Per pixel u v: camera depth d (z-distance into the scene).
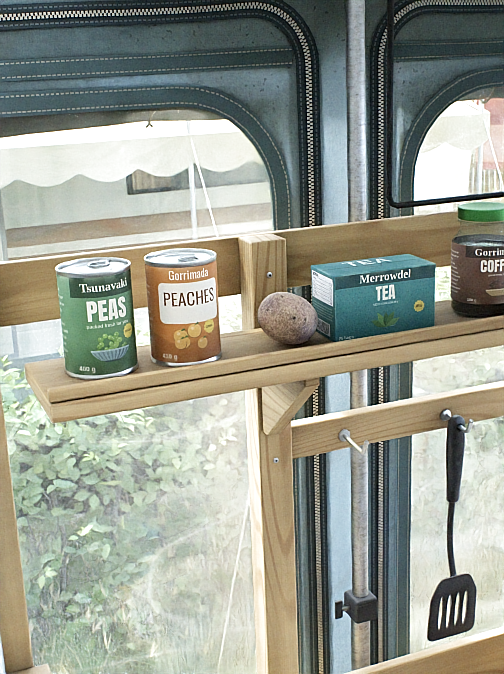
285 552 1.221
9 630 1.105
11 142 4.229
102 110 1.105
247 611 4.130
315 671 1.423
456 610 4.007
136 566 4.361
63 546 3.699
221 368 0.962
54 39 1.067
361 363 1.022
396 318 1.072
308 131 1.201
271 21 1.150
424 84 1.251
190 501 3.913
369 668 1.366
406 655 1.392
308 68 1.181
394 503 1.405
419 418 1.274
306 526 1.356
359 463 1.310
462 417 1.263
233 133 4.502
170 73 1.124
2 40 1.047
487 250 1.100
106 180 4.325
